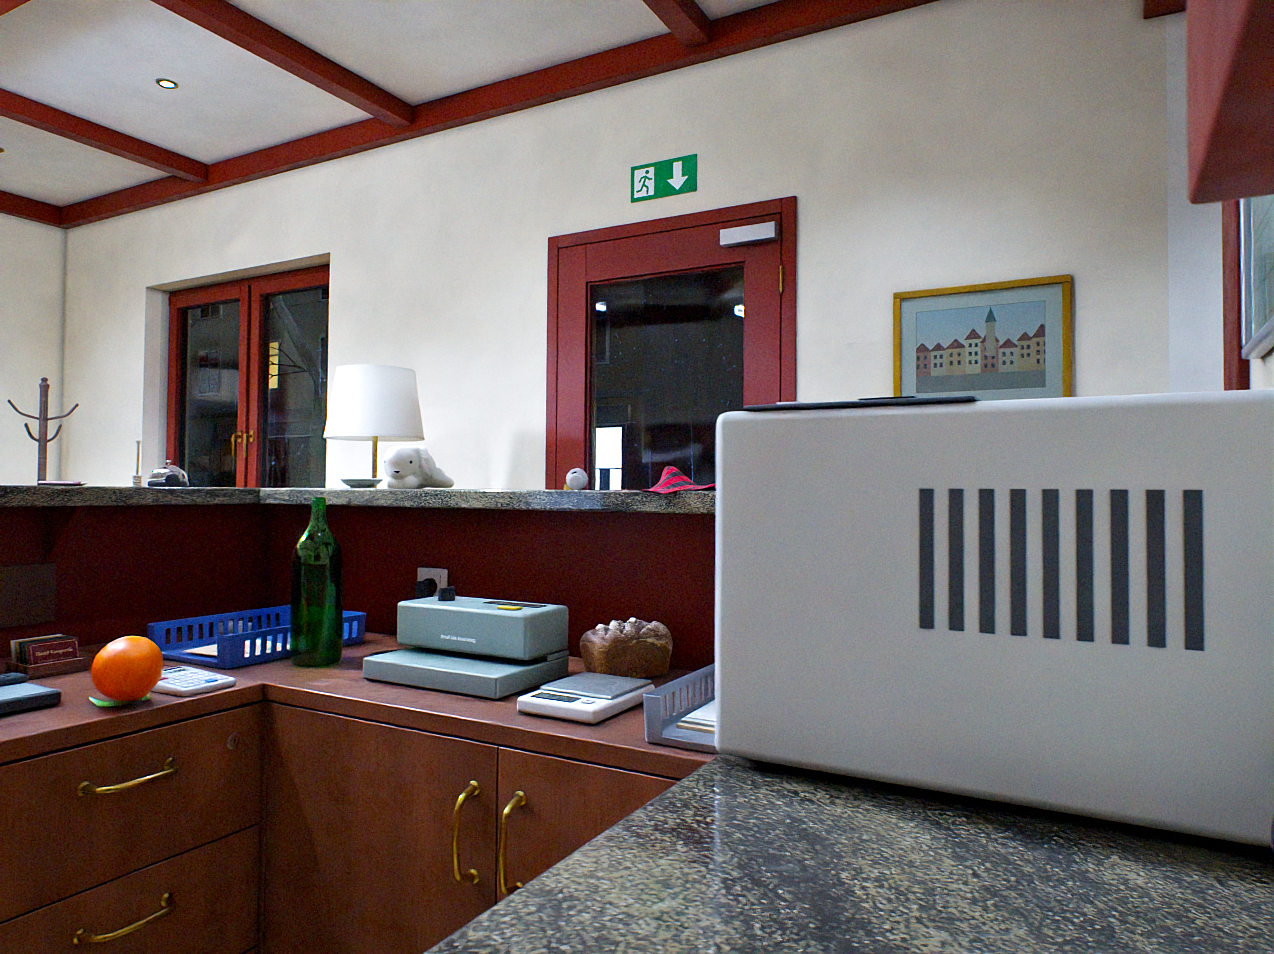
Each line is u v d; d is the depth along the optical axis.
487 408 3.855
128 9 3.243
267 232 4.631
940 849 0.424
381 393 3.192
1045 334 2.737
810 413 0.526
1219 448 0.422
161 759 1.319
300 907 1.421
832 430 0.517
